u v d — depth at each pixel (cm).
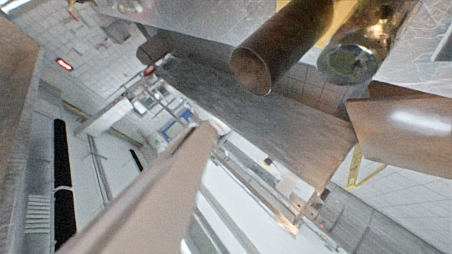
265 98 181.2
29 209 128.9
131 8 102.8
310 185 118.4
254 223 345.8
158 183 5.0
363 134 100.4
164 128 614.2
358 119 94.8
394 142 88.8
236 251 301.0
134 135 554.1
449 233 166.8
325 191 291.9
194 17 58.7
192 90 233.5
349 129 133.1
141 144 574.2
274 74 23.1
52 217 123.4
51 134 201.4
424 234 199.3
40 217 129.8
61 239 111.2
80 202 208.1
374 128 91.4
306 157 131.0
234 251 301.9
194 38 256.4
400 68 26.3
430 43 22.0
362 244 221.3
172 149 8.3
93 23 344.8
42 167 169.0
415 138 78.8
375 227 226.8
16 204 56.5
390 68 27.3
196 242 350.9
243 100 190.0
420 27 21.6
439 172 82.8
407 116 74.0
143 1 81.1
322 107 165.0
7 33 220.6
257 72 32.0
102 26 355.2
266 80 31.1
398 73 27.0
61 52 334.2
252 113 174.6
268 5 34.8
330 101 151.8
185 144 7.2
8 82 178.2
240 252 298.3
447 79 23.3
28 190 139.9
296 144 139.7
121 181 321.0
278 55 22.4
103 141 400.5
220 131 234.1
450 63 22.0
